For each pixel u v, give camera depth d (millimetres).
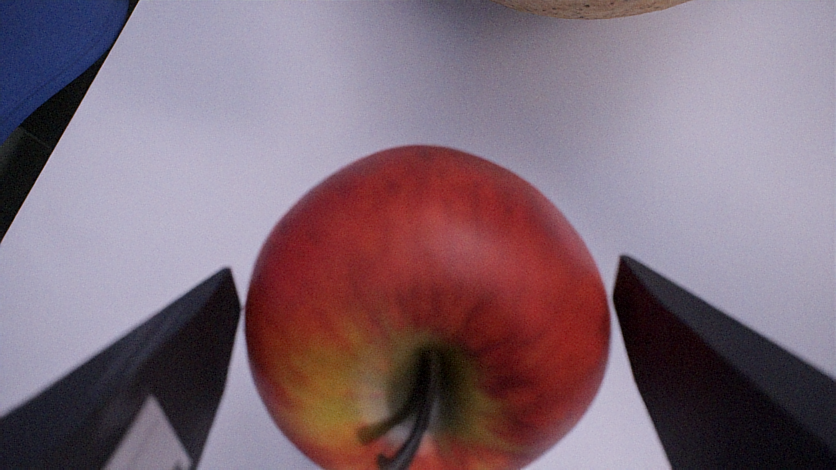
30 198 245
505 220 83
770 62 276
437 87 268
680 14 284
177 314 82
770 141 263
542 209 91
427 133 260
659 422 84
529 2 212
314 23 277
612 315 235
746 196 253
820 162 260
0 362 223
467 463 87
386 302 79
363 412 82
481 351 82
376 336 79
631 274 90
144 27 274
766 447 61
